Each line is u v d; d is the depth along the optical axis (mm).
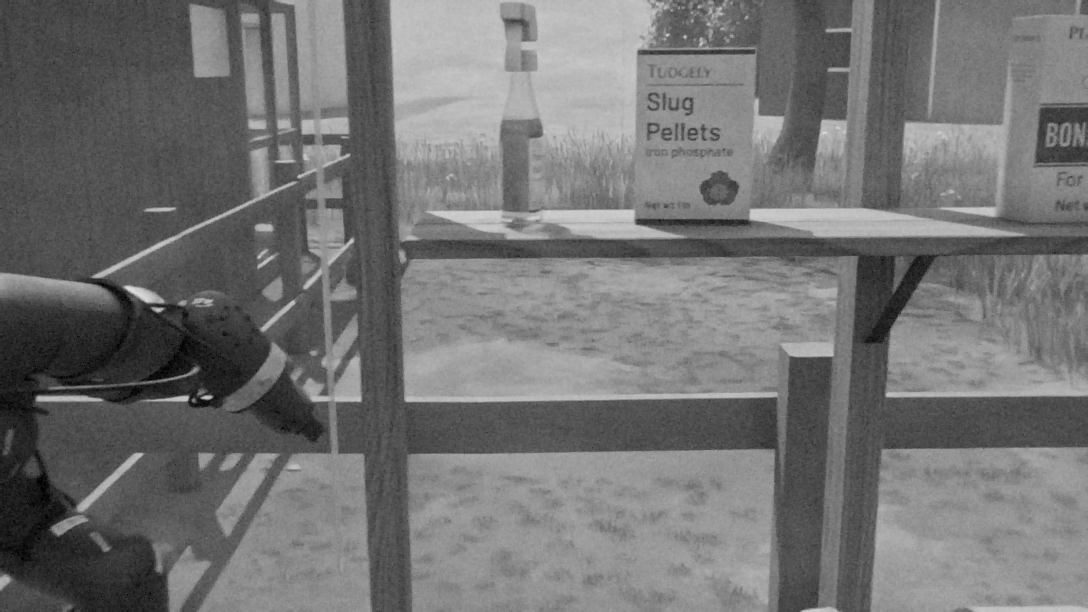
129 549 956
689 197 1138
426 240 1062
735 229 1113
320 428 1100
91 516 1010
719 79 1107
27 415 848
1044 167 1125
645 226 1137
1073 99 1113
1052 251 1072
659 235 1076
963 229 1105
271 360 1050
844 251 1069
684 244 1066
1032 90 1119
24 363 844
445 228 1130
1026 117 1131
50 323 852
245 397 1041
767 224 1147
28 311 837
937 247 1070
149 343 934
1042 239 1069
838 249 1069
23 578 993
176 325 937
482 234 1089
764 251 1068
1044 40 1095
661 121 1122
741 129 1117
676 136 1124
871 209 1260
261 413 1064
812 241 1067
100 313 895
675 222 1145
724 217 1139
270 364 1048
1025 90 1131
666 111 1119
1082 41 1100
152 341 936
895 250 1070
